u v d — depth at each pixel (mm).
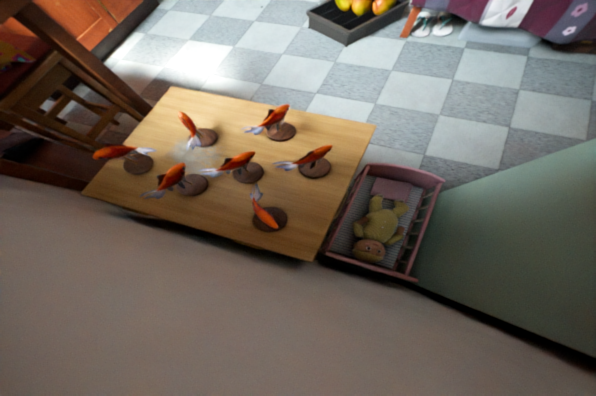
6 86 492
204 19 1179
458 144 837
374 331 166
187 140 423
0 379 53
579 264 264
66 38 372
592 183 292
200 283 164
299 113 427
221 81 1023
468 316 391
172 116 445
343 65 1006
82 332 77
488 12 821
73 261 138
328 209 359
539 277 300
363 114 910
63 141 810
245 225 360
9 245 135
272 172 388
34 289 95
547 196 343
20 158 719
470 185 547
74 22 944
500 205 425
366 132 403
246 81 1013
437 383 112
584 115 843
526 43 979
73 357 65
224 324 112
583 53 940
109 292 111
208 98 455
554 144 811
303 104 948
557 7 775
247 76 1022
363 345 134
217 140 419
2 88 488
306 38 1080
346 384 90
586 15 747
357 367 106
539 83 904
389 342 152
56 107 756
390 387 97
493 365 165
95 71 429
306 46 1062
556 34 824
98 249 177
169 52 1111
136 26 1190
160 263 187
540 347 289
